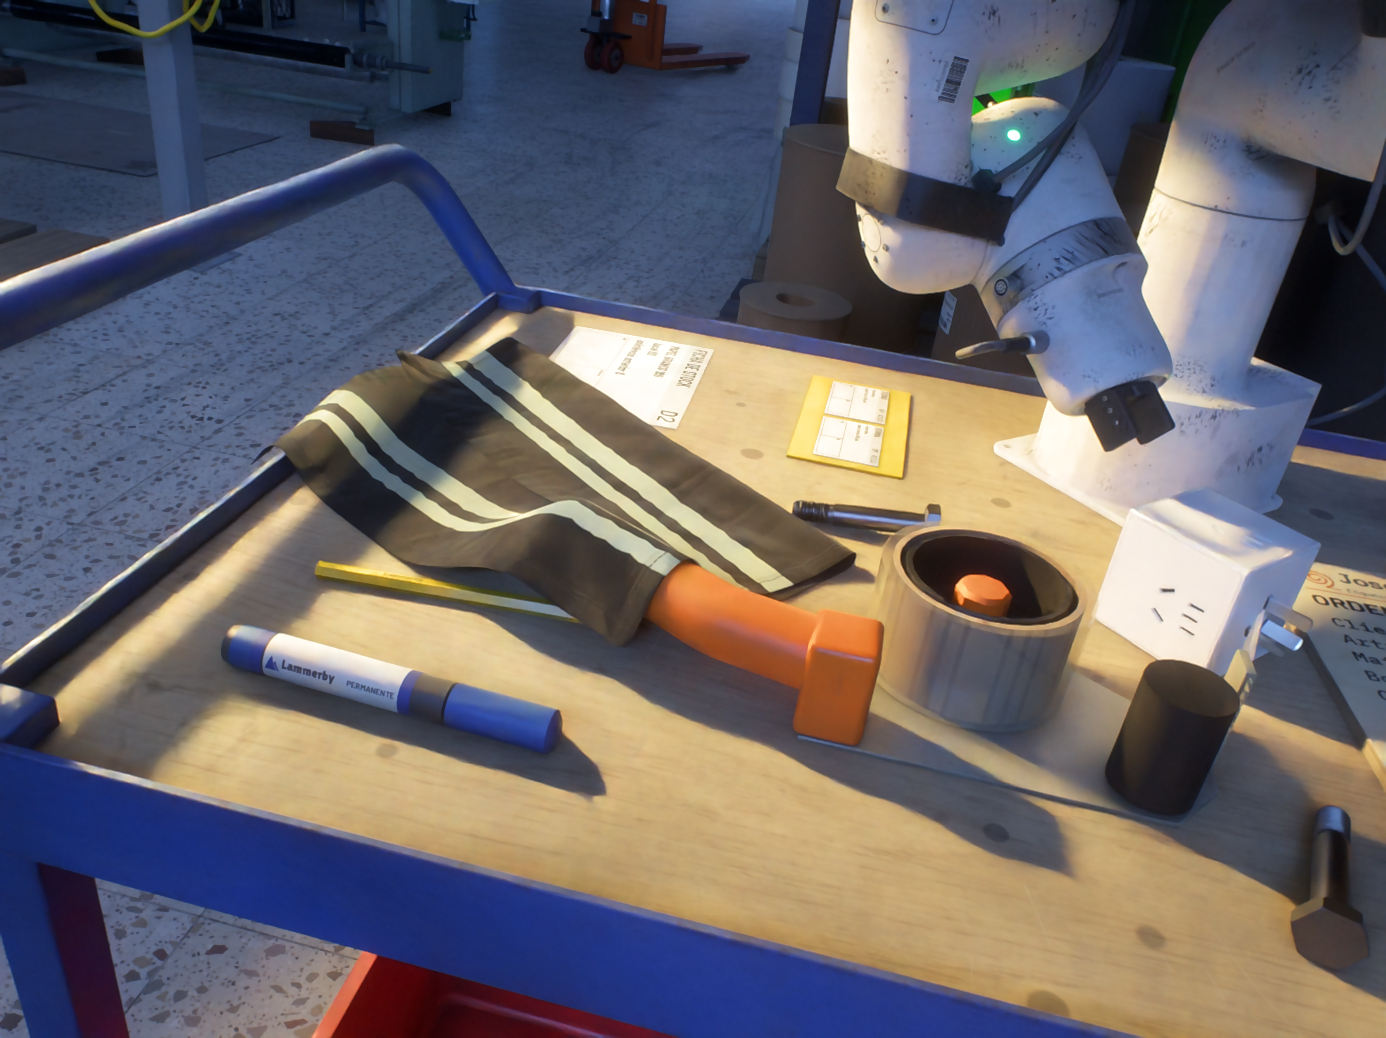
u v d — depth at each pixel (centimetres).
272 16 653.1
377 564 51.0
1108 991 34.7
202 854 36.9
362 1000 72.1
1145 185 212.8
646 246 341.5
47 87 442.9
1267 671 51.8
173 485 183.9
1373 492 71.6
